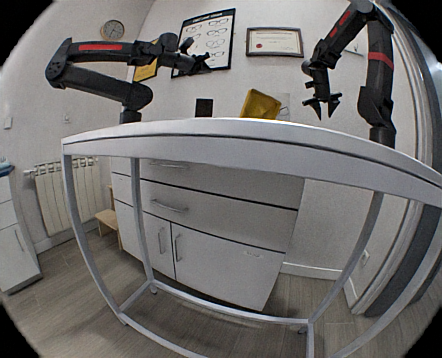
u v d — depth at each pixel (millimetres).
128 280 763
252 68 796
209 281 659
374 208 305
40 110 496
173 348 344
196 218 602
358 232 738
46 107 543
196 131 133
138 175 554
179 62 358
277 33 653
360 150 93
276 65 737
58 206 774
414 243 289
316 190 817
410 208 331
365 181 97
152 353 353
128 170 714
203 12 769
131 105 302
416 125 267
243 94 860
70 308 371
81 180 978
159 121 143
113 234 1205
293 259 948
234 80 857
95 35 610
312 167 111
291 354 370
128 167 709
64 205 831
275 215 483
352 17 102
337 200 773
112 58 242
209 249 612
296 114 774
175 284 826
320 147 106
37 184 573
